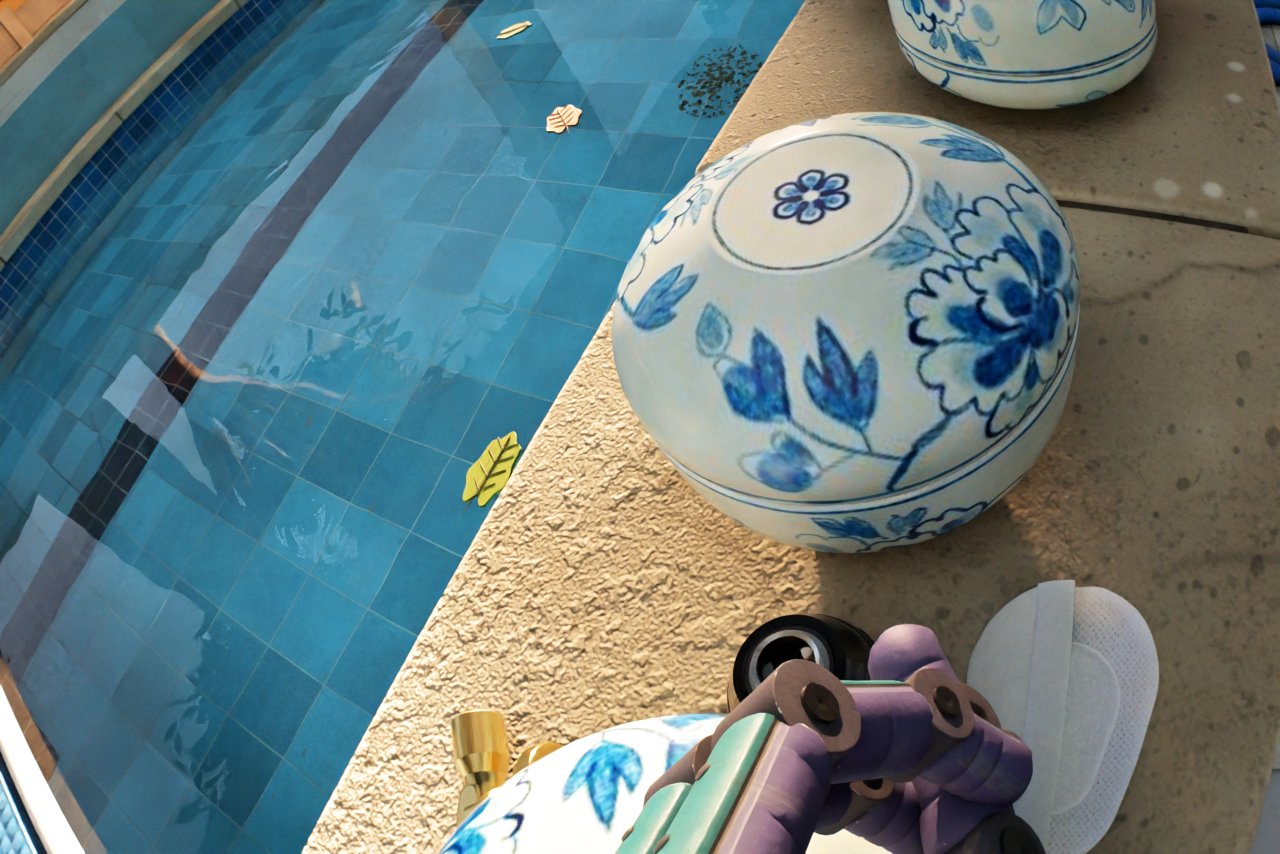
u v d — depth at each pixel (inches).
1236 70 11.14
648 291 8.34
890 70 14.99
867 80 15.07
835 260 7.01
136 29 81.82
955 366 6.53
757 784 2.64
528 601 11.31
